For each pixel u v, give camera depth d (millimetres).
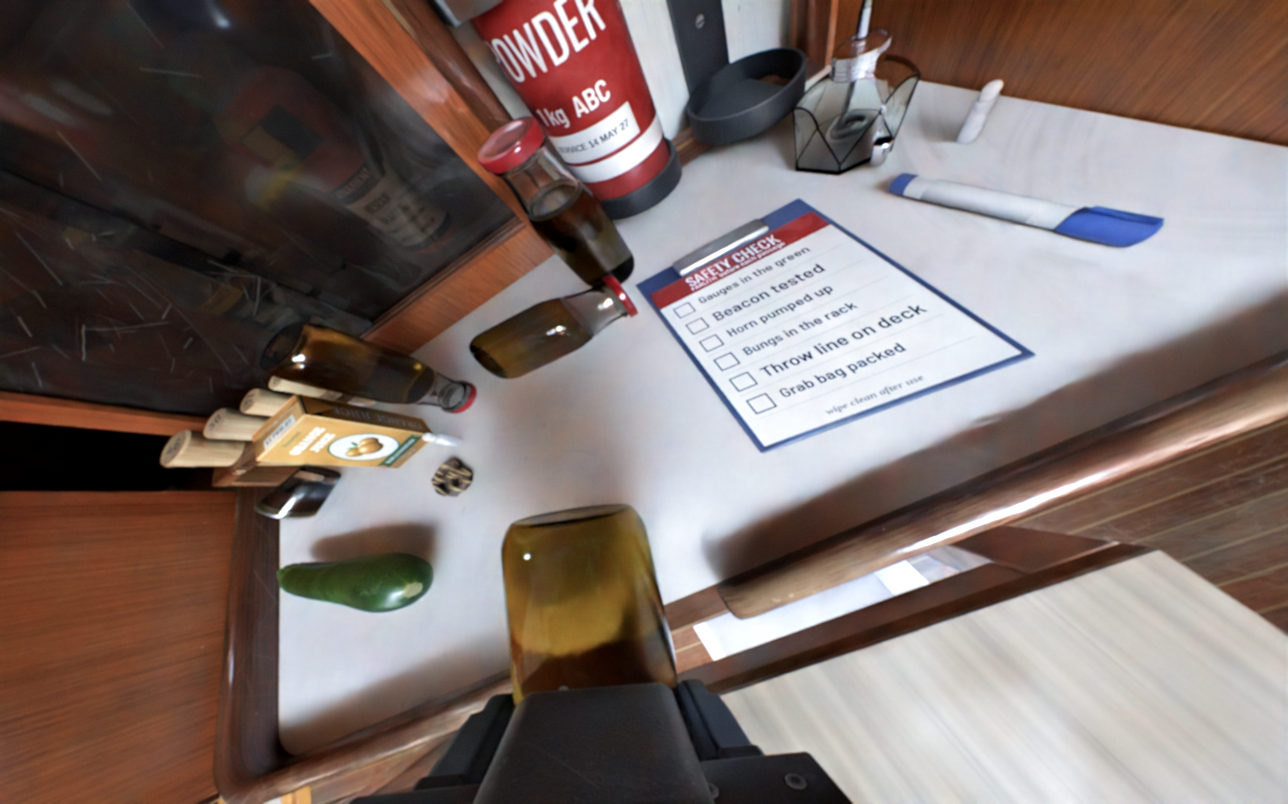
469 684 235
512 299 369
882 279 217
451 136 247
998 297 192
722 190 304
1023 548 177
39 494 294
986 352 182
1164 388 155
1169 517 701
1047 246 192
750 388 226
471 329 379
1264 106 165
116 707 252
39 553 273
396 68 209
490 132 246
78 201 400
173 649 289
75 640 258
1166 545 690
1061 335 176
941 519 145
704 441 230
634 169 265
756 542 197
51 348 344
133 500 333
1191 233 170
